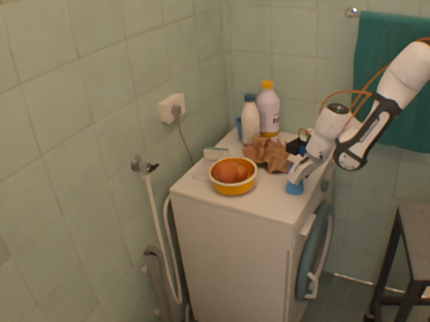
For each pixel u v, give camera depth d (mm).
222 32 1667
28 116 885
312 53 1519
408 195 1593
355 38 1398
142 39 1212
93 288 1212
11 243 892
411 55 895
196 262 1568
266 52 1621
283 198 1316
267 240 1293
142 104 1281
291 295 1420
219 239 1418
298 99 1654
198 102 1603
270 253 1317
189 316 1873
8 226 878
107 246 1247
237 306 1584
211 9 1551
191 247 1532
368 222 1769
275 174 1451
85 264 1161
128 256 1361
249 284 1464
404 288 1840
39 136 927
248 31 1613
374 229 1770
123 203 1287
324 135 1129
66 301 1102
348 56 1448
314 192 1374
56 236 1034
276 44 1579
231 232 1365
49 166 974
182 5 1364
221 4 1611
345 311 1806
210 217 1382
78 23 963
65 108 988
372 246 1822
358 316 1767
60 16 904
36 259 976
